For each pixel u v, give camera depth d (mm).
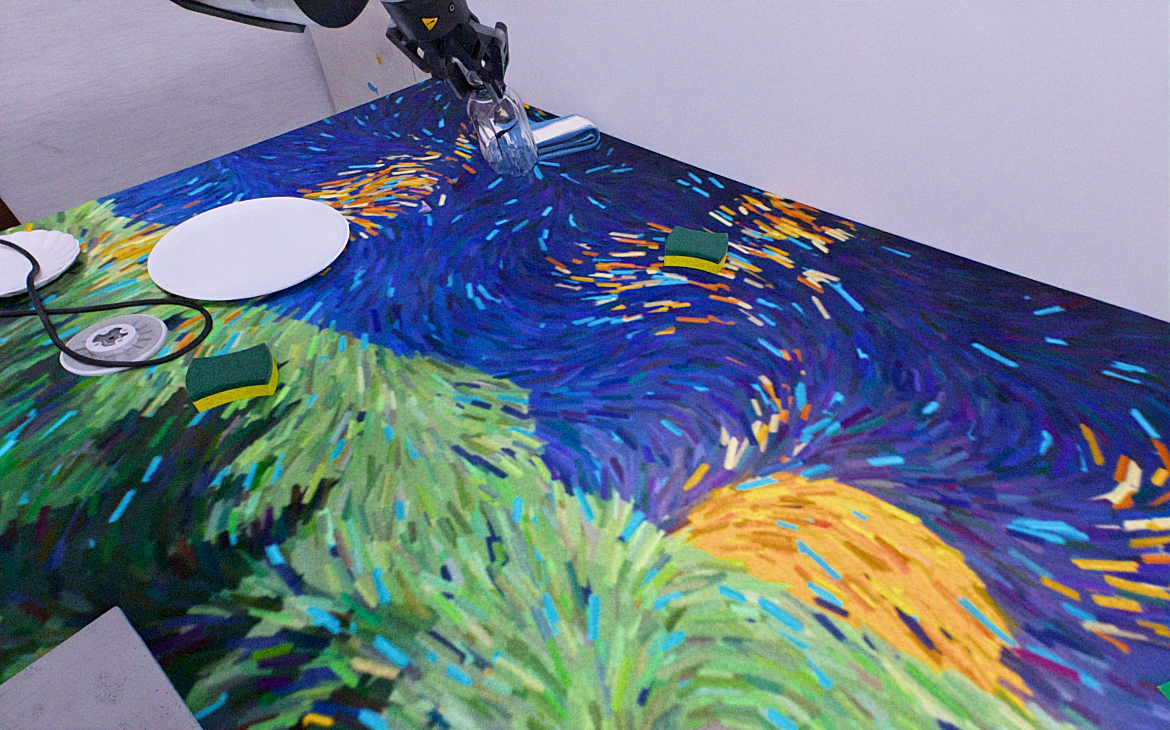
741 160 1101
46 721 536
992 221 902
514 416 756
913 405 754
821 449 712
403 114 1349
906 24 844
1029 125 819
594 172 1166
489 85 733
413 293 927
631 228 1034
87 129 1715
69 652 572
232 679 560
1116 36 731
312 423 757
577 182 1142
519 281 942
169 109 1819
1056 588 600
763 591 598
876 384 779
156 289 943
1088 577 607
